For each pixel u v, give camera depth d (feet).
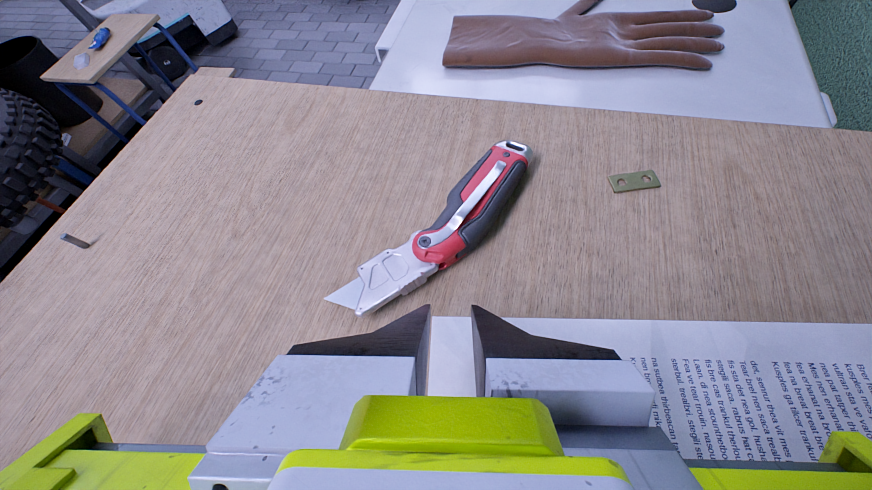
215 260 0.753
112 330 0.698
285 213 0.794
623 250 0.650
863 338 0.532
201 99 1.055
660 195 0.699
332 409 0.231
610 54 1.146
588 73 1.189
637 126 0.795
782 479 0.217
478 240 0.657
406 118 0.902
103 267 0.781
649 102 1.089
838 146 0.705
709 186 0.695
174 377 0.634
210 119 1.001
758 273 0.600
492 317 0.415
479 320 0.402
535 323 0.603
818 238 0.617
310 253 0.732
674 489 0.181
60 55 7.520
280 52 6.520
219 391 0.612
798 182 0.676
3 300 0.769
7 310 0.754
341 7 7.072
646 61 1.138
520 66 1.251
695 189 0.696
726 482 0.215
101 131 5.097
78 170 4.765
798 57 1.107
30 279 0.789
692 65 1.110
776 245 0.620
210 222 0.808
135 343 0.678
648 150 0.757
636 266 0.632
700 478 0.218
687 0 1.324
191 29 6.570
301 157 0.878
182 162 0.923
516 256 0.671
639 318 0.587
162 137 0.986
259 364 0.627
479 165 0.711
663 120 0.794
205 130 0.978
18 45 4.819
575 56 1.168
